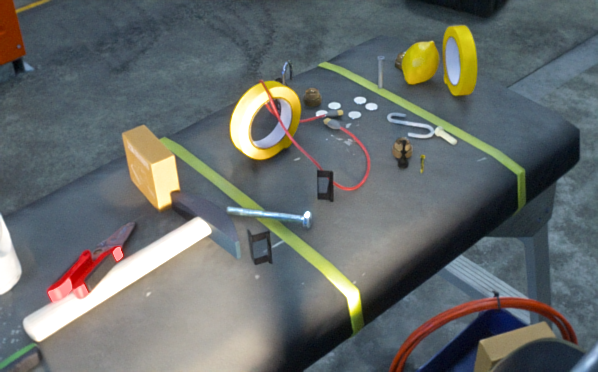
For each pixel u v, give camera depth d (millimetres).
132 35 3197
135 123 2647
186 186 1093
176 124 2631
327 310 913
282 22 3236
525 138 1166
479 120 1208
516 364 796
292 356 894
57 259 978
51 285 894
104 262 915
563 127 1198
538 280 1388
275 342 871
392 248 984
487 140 1165
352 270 959
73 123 2664
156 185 1019
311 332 904
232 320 889
